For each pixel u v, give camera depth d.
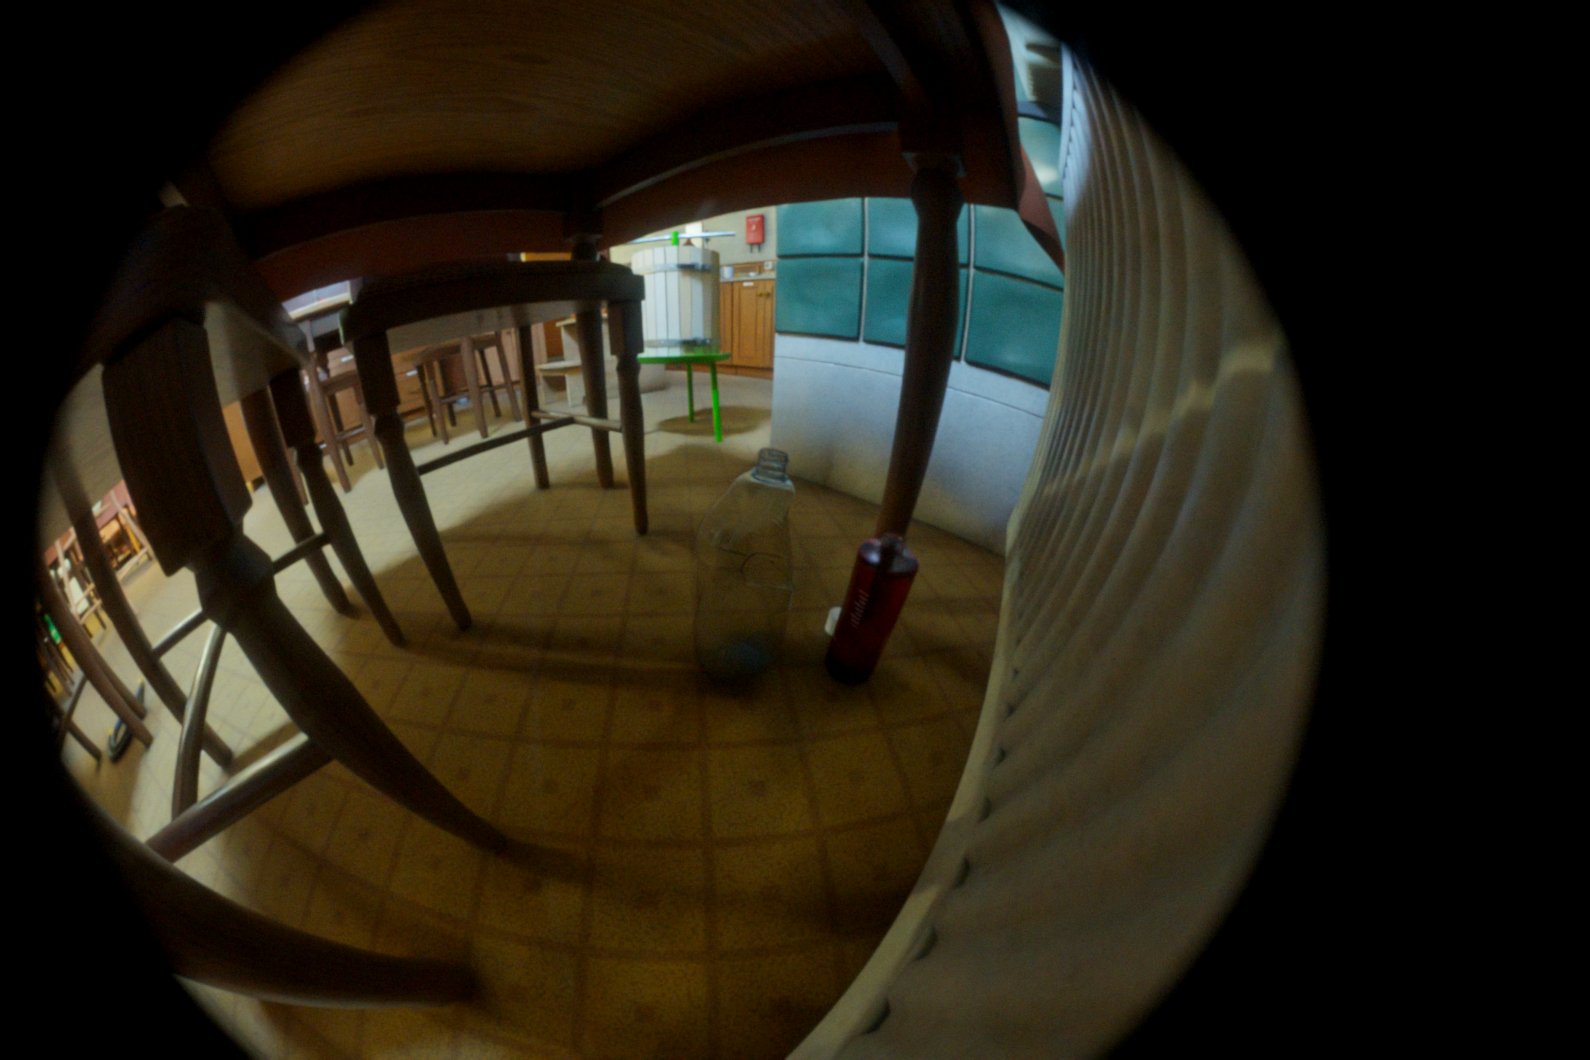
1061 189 0.169
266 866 0.149
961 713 0.343
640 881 0.238
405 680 0.403
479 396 1.341
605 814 0.288
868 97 0.146
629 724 0.369
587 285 0.378
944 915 0.075
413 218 0.322
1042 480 0.251
